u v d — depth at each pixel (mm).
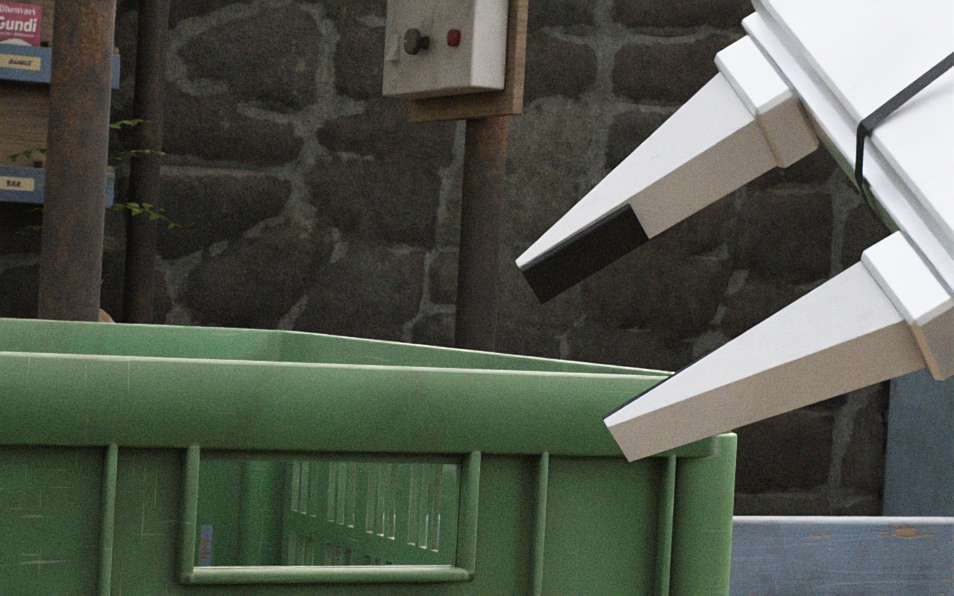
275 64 4379
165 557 689
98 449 678
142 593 686
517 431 734
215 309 4335
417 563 971
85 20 2033
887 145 535
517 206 4631
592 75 4696
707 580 769
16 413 659
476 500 728
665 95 4777
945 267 523
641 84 4752
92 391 669
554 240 583
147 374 677
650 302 4776
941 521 1370
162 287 4294
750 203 4889
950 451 4854
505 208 4619
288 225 4410
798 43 571
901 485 4995
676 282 4802
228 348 1105
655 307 4783
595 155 4721
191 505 684
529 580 742
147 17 4156
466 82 2852
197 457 685
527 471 744
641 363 4771
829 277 4994
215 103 4330
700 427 538
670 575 768
